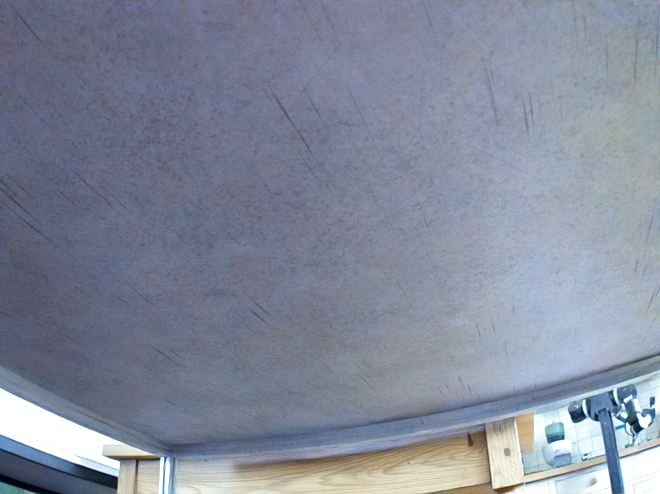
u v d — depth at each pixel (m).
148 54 0.278
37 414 1.348
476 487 1.039
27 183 0.363
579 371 0.771
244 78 0.299
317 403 0.812
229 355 0.641
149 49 0.275
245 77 0.298
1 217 0.396
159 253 0.450
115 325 0.571
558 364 0.730
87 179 0.365
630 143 0.340
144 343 0.612
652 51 0.266
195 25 0.265
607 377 0.785
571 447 2.604
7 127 0.312
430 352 0.651
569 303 0.557
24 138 0.323
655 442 2.154
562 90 0.303
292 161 0.361
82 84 0.291
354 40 0.278
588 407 2.258
